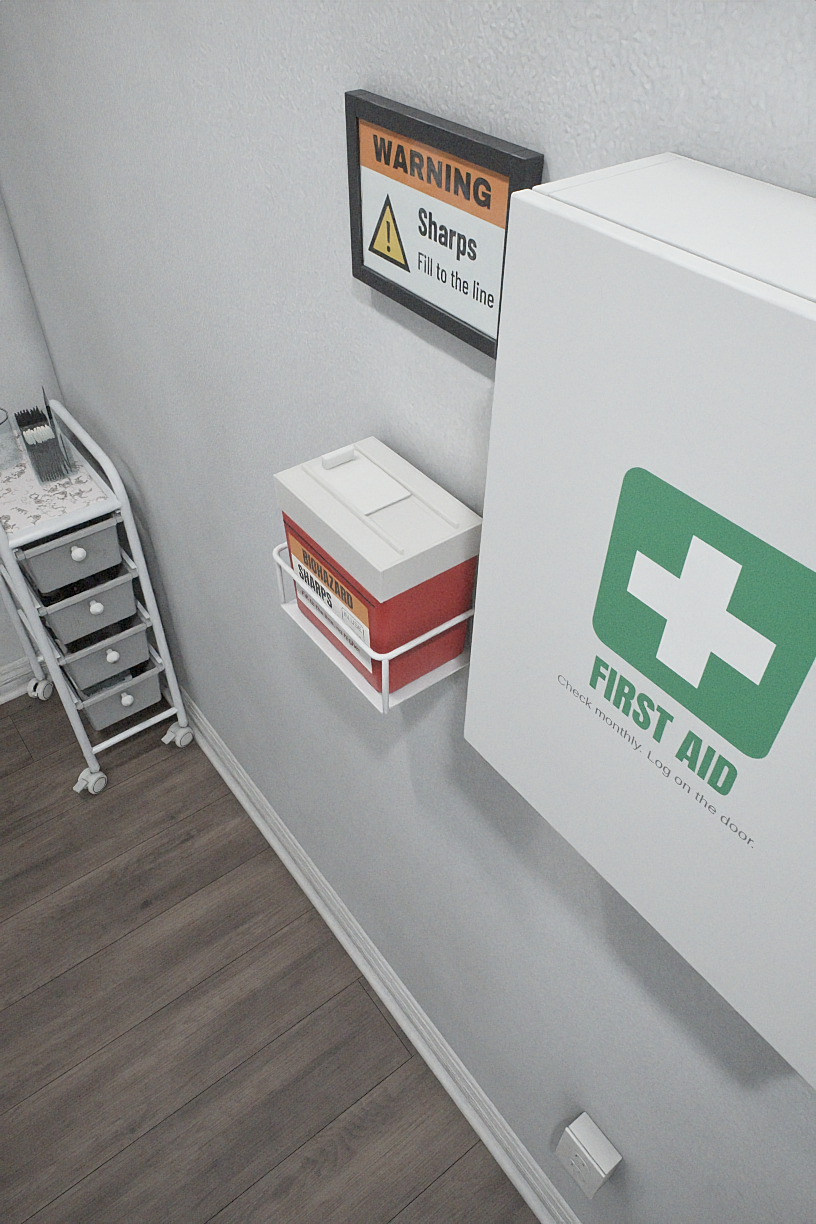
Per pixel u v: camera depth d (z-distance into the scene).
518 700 0.600
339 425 0.892
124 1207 1.432
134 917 1.801
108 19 0.933
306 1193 1.449
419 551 0.701
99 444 1.787
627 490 0.427
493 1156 1.491
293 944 1.763
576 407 0.432
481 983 1.258
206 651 1.783
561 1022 1.076
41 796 2.016
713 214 0.388
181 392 1.244
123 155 1.055
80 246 1.341
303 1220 1.422
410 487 0.755
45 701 2.226
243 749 1.885
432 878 1.240
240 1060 1.600
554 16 0.481
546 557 0.505
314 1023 1.650
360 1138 1.509
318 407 0.914
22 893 1.838
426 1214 1.430
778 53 0.394
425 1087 1.570
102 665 1.842
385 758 1.191
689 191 0.411
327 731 1.351
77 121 1.132
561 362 0.427
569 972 0.995
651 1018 0.880
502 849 1.003
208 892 1.844
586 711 0.538
